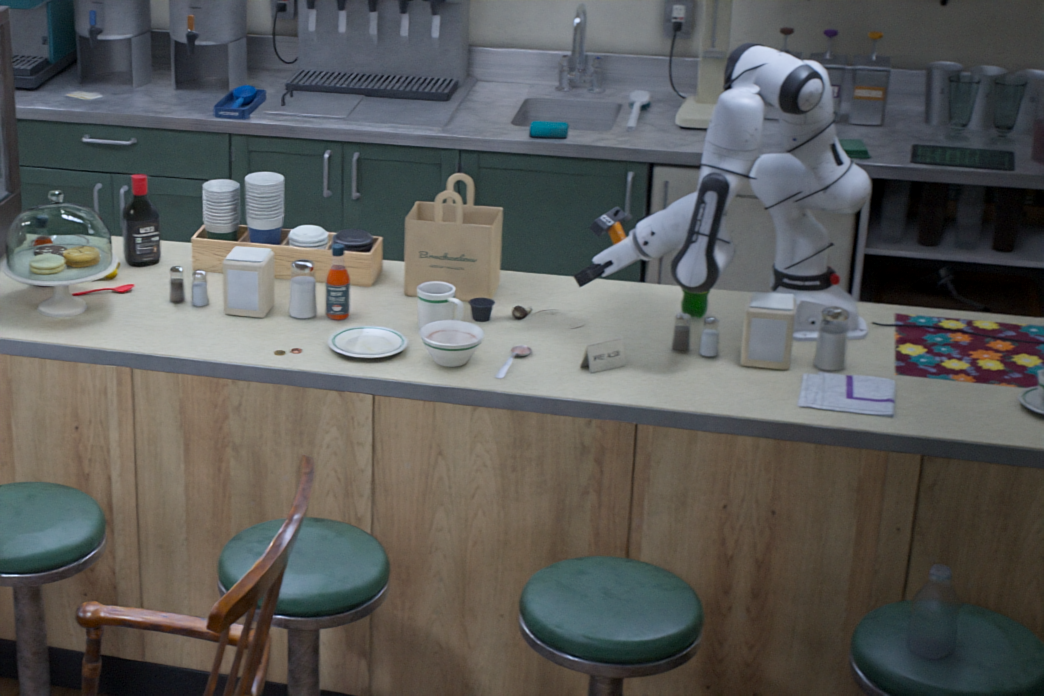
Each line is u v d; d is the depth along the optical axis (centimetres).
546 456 410.9
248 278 445.6
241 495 439.1
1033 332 427.4
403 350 429.3
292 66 652.2
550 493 413.9
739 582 407.6
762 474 396.8
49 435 449.8
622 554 413.2
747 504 400.4
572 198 577.2
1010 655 353.1
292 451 430.5
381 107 604.0
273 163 604.0
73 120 617.7
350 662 446.0
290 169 602.9
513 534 420.6
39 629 424.4
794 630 407.8
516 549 421.7
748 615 409.9
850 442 387.9
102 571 459.7
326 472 429.7
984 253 551.0
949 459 383.0
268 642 369.2
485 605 429.5
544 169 575.8
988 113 564.8
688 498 404.1
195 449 438.4
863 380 405.5
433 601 433.5
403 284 466.0
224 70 646.0
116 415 440.9
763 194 425.2
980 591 391.3
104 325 447.9
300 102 609.4
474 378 414.3
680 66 610.5
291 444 429.9
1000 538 385.7
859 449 388.1
